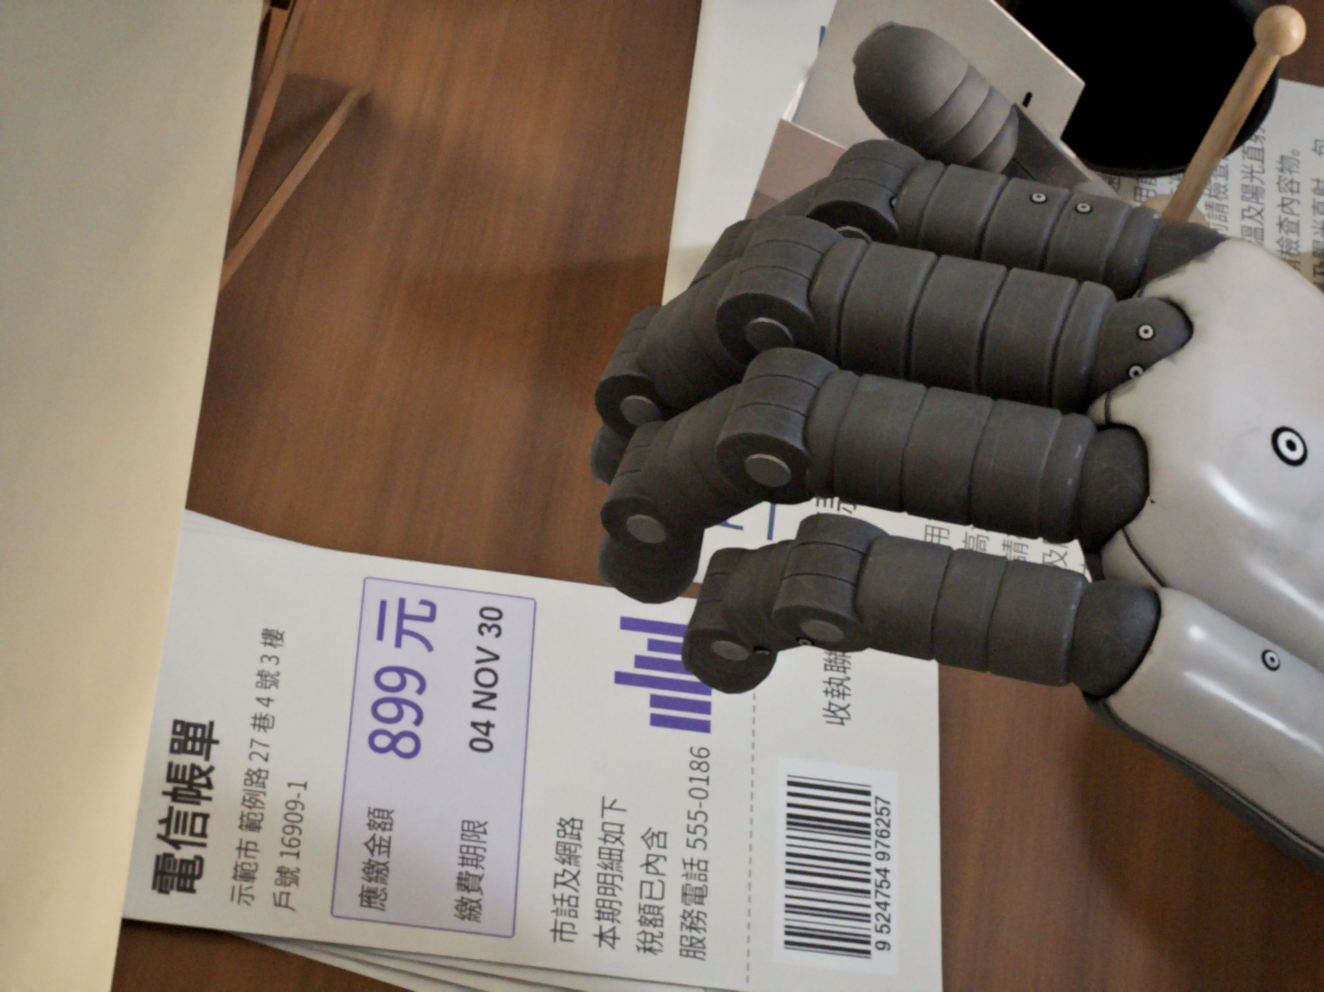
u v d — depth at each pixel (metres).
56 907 0.345
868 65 0.688
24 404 0.244
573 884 0.795
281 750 0.799
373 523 0.842
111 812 0.350
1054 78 0.823
